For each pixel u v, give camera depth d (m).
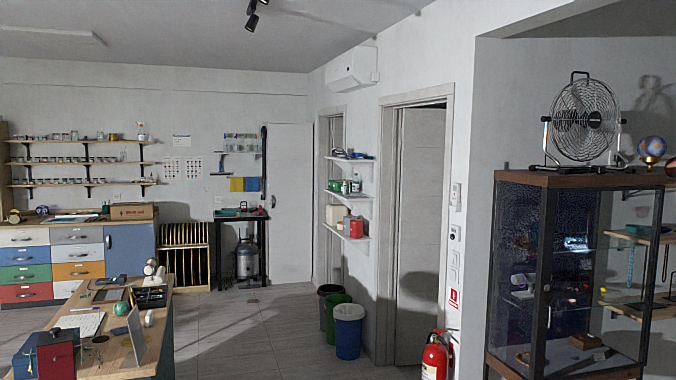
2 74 4.722
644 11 2.492
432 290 3.570
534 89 2.342
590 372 2.170
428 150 3.419
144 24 3.223
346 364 3.623
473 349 2.429
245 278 5.520
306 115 5.806
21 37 3.547
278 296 5.126
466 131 2.296
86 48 4.180
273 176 5.317
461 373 2.425
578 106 2.104
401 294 3.523
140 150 5.295
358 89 3.835
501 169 2.342
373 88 3.524
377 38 3.422
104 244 4.760
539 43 2.317
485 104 2.267
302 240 5.518
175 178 5.457
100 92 5.112
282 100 5.726
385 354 3.602
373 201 3.577
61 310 2.368
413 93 2.832
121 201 5.315
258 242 5.779
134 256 4.862
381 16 2.915
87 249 4.717
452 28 2.402
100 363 1.831
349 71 3.450
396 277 3.546
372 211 3.598
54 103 4.992
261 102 5.652
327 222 4.127
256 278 5.617
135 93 5.219
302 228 5.500
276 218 5.389
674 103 2.639
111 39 3.760
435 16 2.572
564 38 2.358
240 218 5.220
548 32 2.325
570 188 1.999
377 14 2.868
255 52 4.257
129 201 5.341
